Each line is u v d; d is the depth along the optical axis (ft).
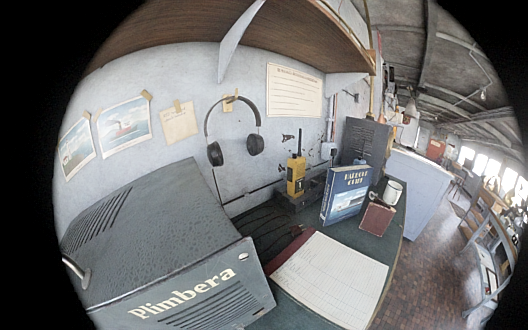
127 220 0.202
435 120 8.583
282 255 0.992
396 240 1.069
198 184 0.412
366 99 2.883
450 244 2.912
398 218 1.357
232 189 1.293
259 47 0.732
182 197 0.338
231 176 1.230
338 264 0.901
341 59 0.898
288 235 1.234
